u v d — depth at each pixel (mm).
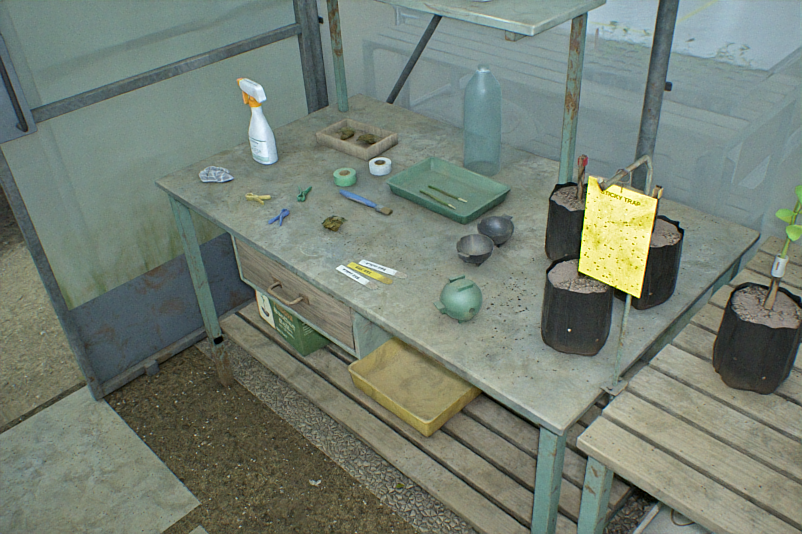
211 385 2393
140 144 2144
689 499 1039
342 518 1946
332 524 1932
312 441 2171
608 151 1892
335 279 1528
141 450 2180
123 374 2404
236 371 2441
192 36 2129
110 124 2052
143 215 2245
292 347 2169
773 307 1151
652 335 1328
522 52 1943
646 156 957
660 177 1815
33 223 2002
